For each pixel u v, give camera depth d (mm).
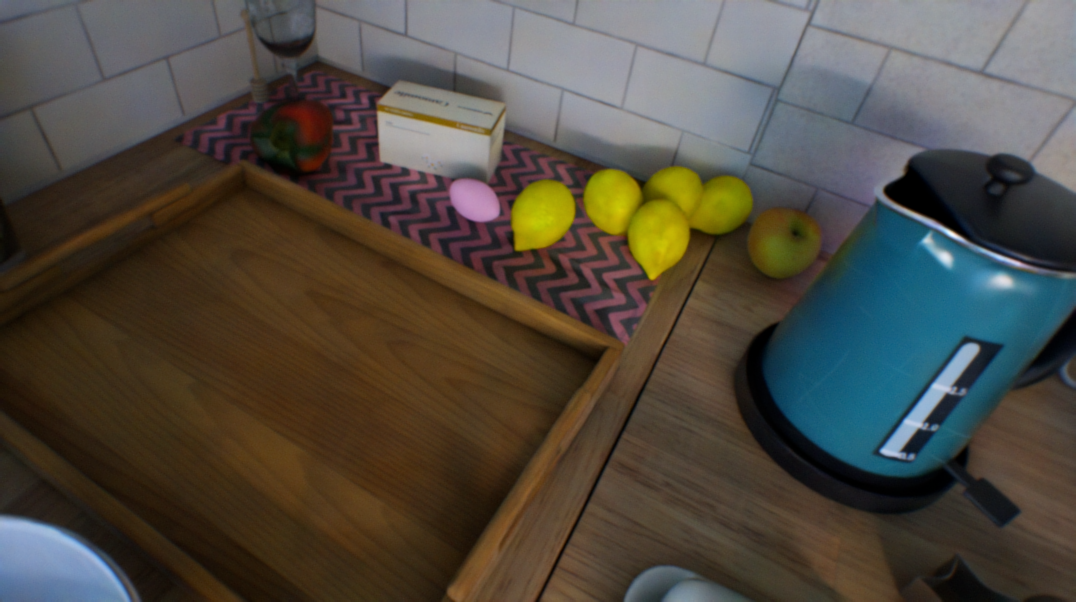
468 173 684
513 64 733
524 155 747
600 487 440
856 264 397
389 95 667
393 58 811
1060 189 373
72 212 584
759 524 434
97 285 510
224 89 754
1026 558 439
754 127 643
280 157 641
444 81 794
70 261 538
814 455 454
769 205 686
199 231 572
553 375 497
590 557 403
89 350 462
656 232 580
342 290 538
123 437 415
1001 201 350
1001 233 332
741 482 457
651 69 659
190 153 675
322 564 371
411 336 510
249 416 438
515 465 435
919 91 555
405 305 534
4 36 528
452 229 629
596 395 472
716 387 520
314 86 813
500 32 716
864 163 613
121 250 531
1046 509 471
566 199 590
